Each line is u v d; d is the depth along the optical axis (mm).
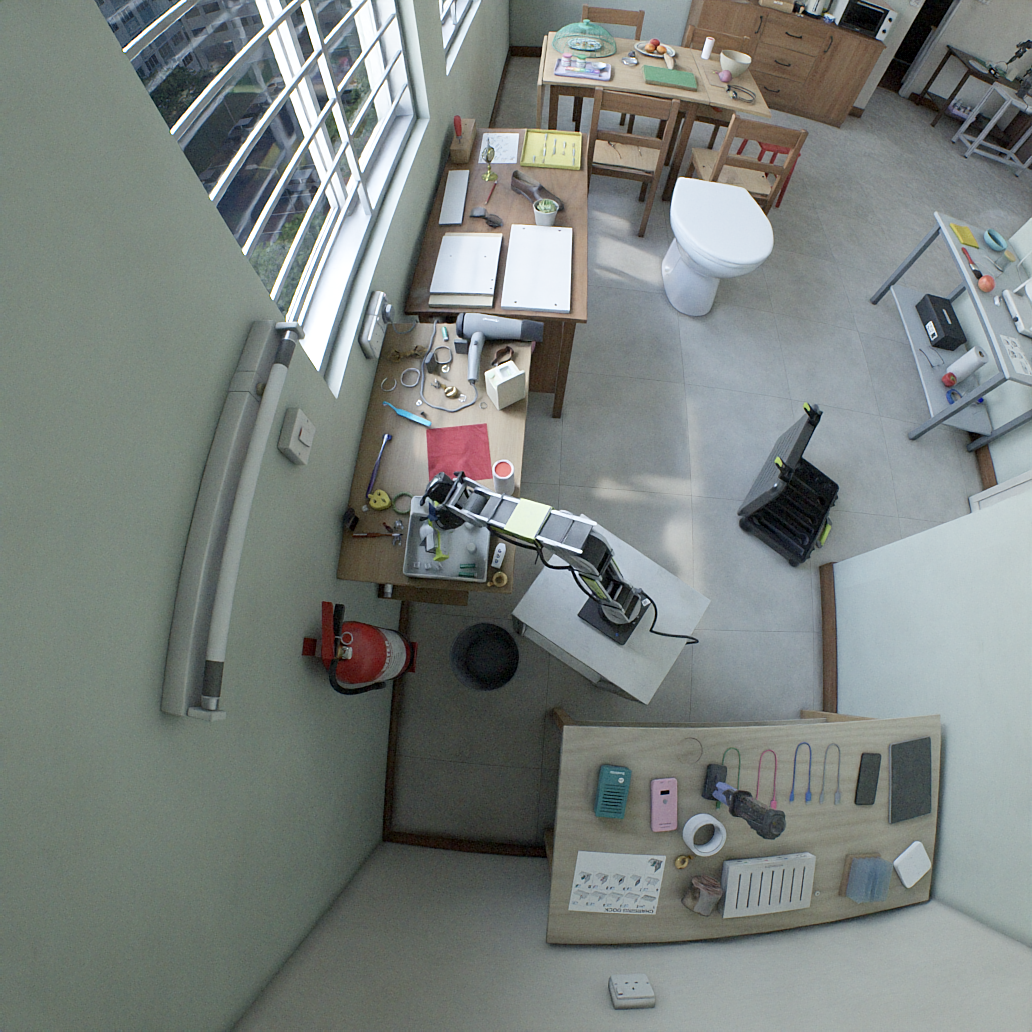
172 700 522
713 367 2265
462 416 1278
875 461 2151
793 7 2252
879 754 1090
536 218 1529
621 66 1962
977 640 1077
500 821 1714
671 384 2230
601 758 1109
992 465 2064
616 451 2129
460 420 1275
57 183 281
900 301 2224
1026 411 1816
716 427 2173
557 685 1862
